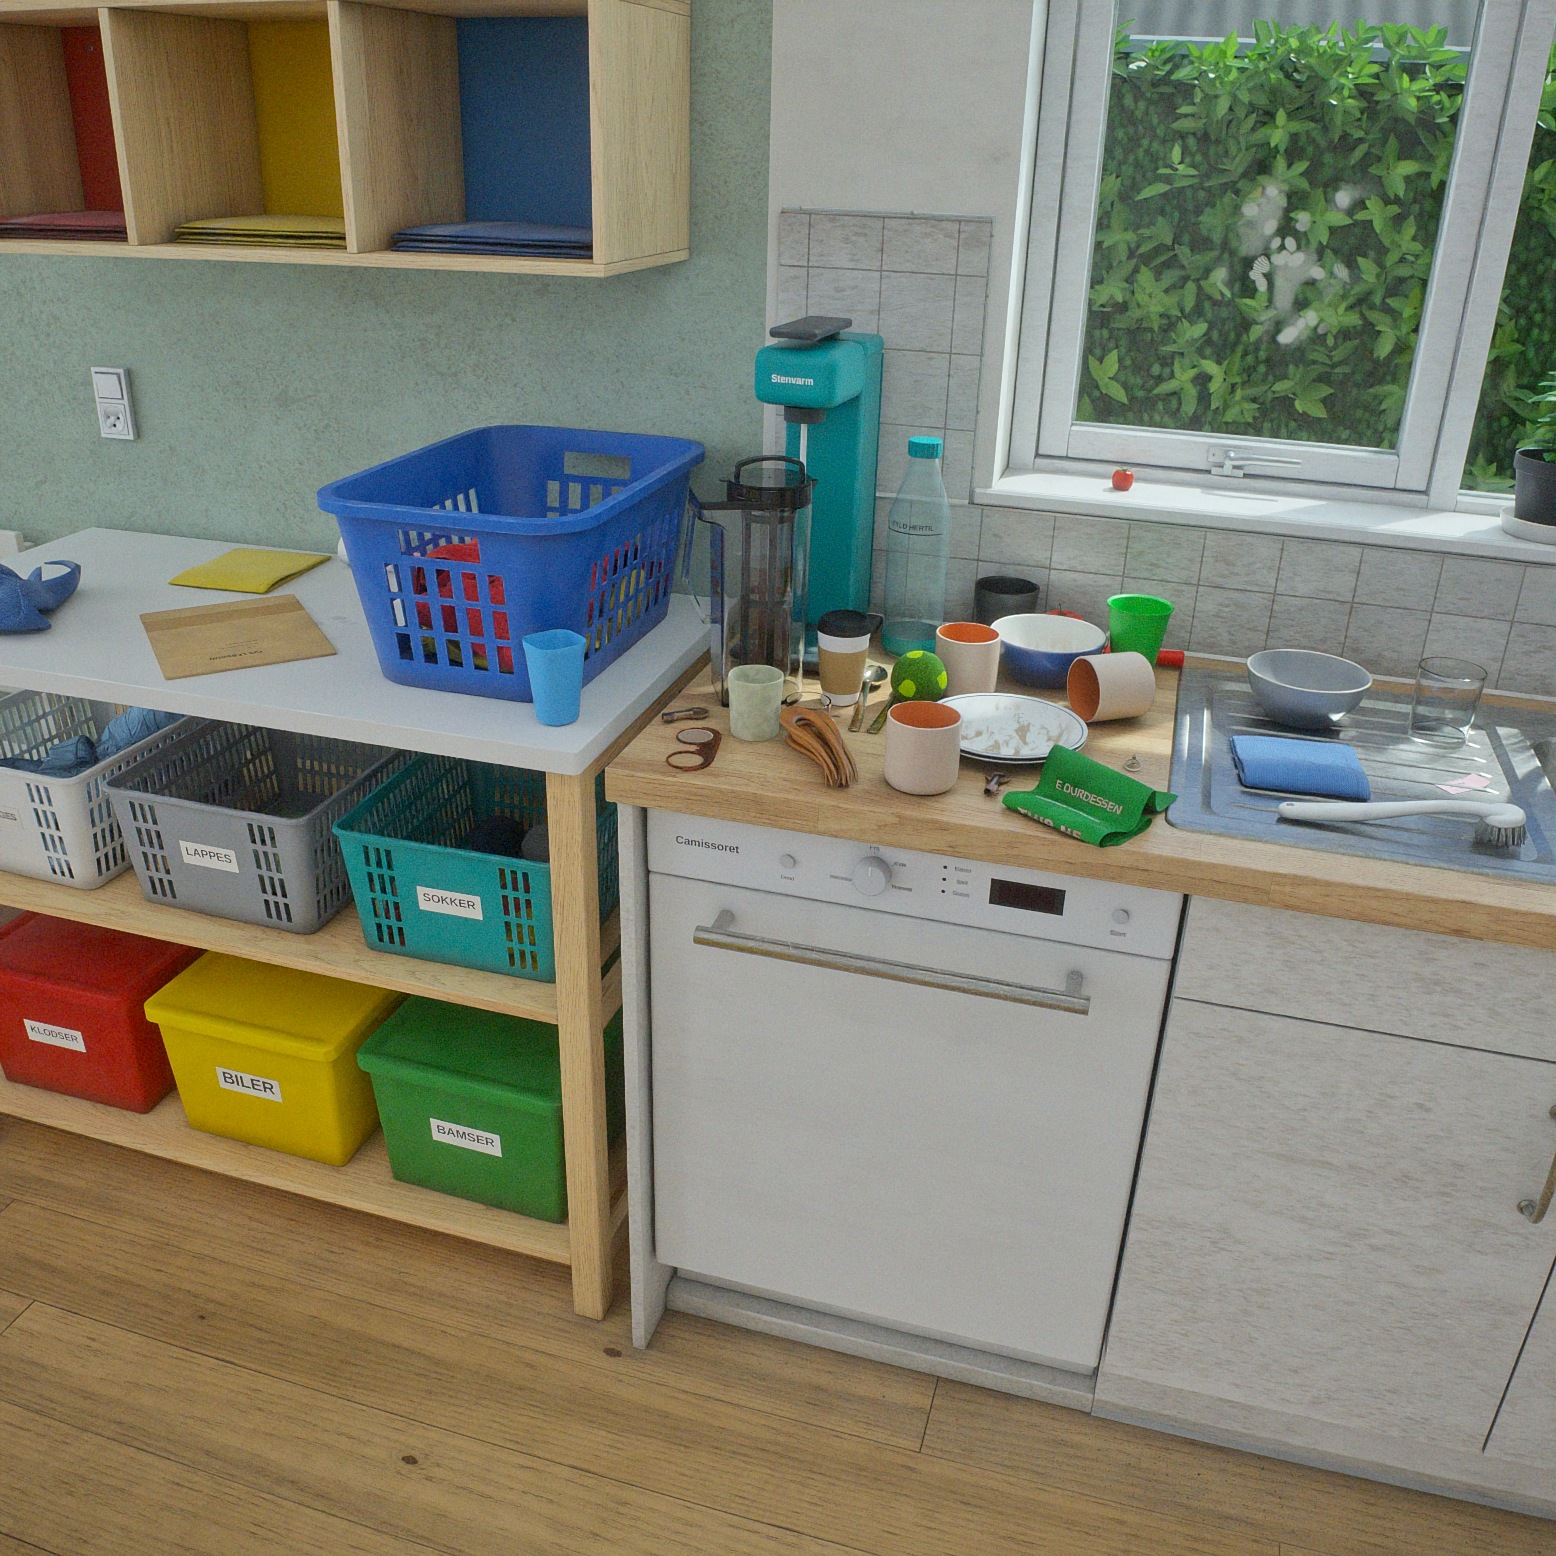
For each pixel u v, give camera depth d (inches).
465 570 63.04
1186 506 72.22
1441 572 69.24
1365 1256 60.18
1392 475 74.14
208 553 87.57
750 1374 73.82
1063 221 73.86
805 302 73.13
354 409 83.82
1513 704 69.50
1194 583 73.12
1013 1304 67.56
